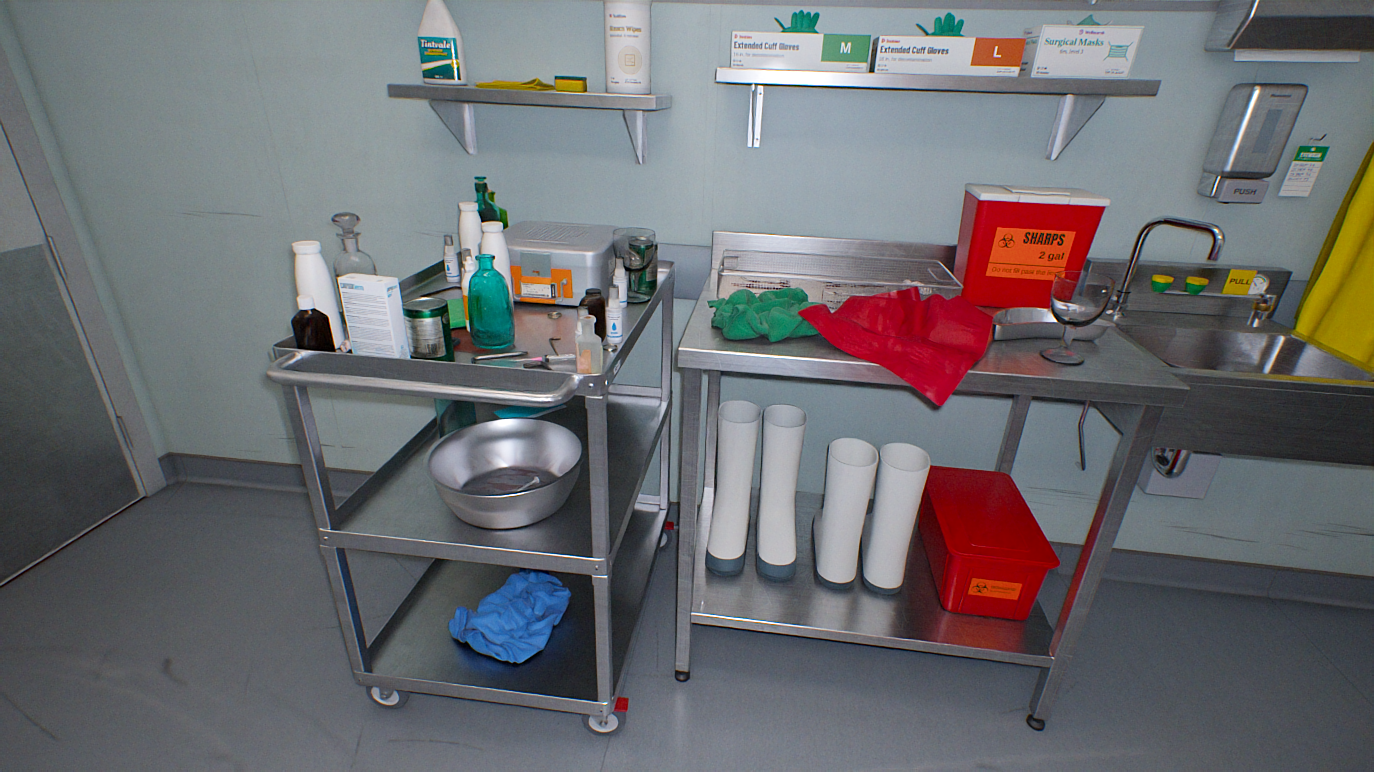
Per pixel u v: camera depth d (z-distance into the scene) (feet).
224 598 6.148
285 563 6.595
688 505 4.717
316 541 6.911
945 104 5.260
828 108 5.374
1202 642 6.084
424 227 6.226
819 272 5.781
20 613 5.932
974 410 6.300
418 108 5.782
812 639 5.917
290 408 3.885
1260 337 5.187
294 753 4.798
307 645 5.678
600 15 5.303
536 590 5.232
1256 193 4.966
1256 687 5.653
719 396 6.316
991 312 4.994
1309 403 4.362
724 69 4.638
